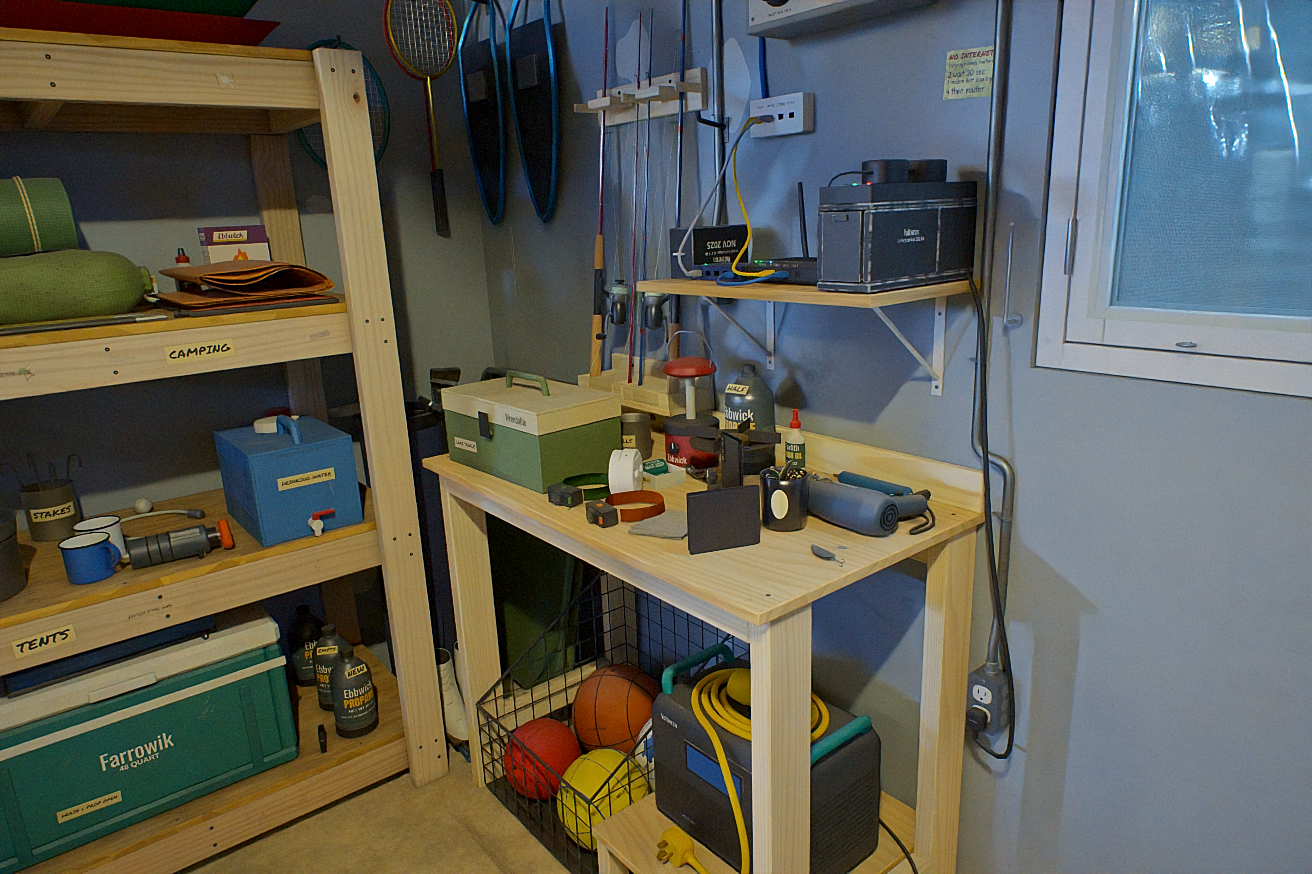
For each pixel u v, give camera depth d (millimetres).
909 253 1234
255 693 1913
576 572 2300
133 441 2116
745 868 1413
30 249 1680
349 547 1930
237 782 1931
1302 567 1093
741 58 1659
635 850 1603
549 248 2326
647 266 2011
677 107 1800
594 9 1977
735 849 1509
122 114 1950
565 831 1920
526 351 2534
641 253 2019
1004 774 1510
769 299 1340
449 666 2273
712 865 1558
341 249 1782
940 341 1435
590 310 2231
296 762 1993
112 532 1780
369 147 1762
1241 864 1225
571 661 2333
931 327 1447
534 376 1727
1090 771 1380
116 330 1573
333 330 1821
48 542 1916
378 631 2624
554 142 2128
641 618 2331
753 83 1648
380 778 2086
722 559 1283
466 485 1738
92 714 1714
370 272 1810
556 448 1620
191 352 1657
